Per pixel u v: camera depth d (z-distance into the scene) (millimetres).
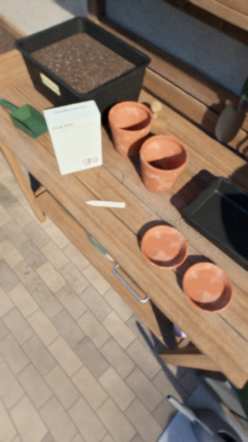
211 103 867
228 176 869
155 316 1223
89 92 781
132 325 1468
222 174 872
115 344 1418
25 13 1451
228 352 615
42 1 1276
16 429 1228
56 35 972
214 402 1306
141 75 901
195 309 659
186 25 811
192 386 1339
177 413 1277
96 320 1471
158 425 1255
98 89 790
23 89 1031
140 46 939
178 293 676
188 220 747
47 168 849
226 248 684
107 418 1257
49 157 872
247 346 623
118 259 712
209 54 813
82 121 686
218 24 701
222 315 655
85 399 1289
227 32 696
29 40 916
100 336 1433
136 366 1372
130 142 815
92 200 799
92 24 974
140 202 804
